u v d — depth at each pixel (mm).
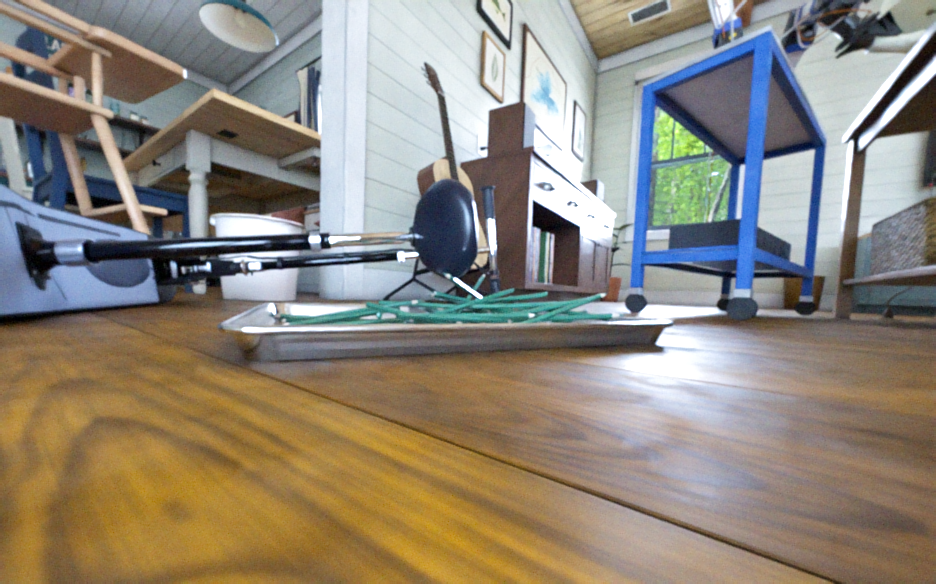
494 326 296
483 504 87
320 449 113
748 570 69
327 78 1448
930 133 2489
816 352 385
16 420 127
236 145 1683
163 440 115
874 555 74
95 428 123
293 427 130
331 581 63
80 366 207
